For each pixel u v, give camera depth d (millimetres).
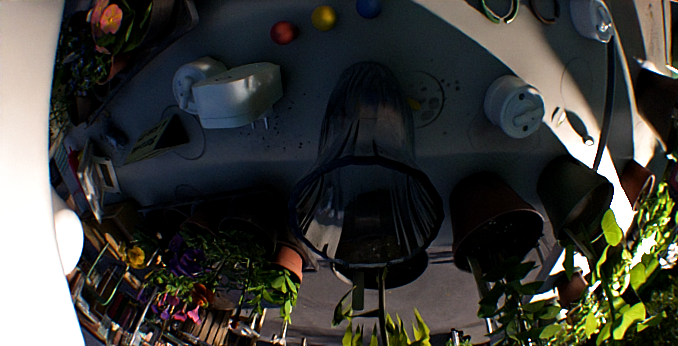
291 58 247
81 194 515
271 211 327
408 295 1879
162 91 277
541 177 292
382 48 233
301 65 251
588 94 211
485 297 206
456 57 227
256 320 2224
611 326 79
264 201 314
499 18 193
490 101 236
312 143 308
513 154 285
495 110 228
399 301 1960
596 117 225
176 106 290
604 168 269
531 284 195
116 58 170
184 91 218
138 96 282
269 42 237
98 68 145
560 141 261
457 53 225
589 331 116
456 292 1826
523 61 214
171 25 184
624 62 151
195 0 205
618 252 263
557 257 430
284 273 332
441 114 268
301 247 366
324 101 274
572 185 220
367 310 2125
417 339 230
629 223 345
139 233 371
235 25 226
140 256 313
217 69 242
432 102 261
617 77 174
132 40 156
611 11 115
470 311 2095
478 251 269
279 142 311
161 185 392
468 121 268
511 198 234
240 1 209
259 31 230
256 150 322
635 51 122
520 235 250
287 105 280
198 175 363
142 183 399
